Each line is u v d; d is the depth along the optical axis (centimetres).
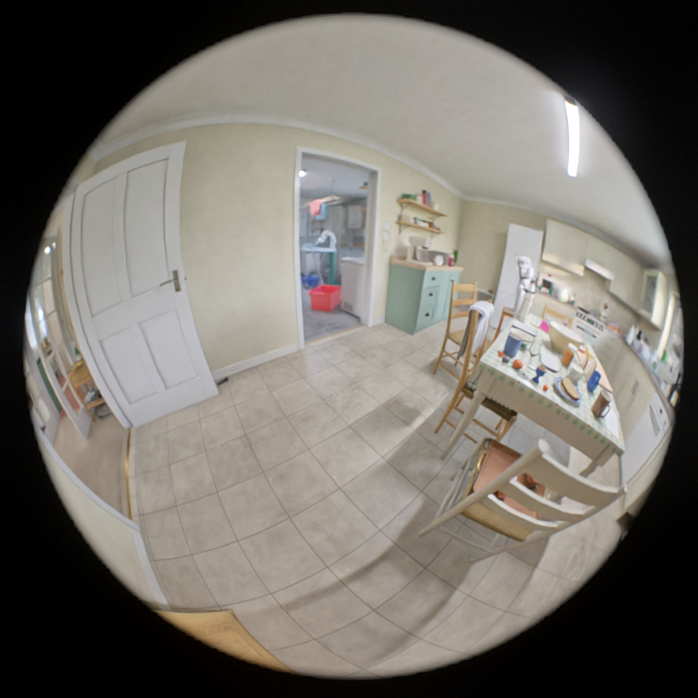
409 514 81.2
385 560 59.1
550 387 56.9
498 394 74.8
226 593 28.1
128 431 88.5
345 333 259.2
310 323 282.3
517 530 33.9
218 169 91.8
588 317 158.1
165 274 89.3
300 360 203.1
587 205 82.6
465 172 188.3
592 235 128.9
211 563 40.9
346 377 183.3
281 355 206.2
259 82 37.0
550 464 21.7
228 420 128.5
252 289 160.0
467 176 200.3
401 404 155.7
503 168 132.4
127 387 86.5
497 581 32.0
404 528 74.3
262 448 113.4
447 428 133.1
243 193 116.2
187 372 124.3
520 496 28.3
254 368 186.6
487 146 101.8
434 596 36.5
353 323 287.3
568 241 163.8
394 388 172.3
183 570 28.0
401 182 205.3
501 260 300.2
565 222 166.4
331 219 564.5
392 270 254.4
